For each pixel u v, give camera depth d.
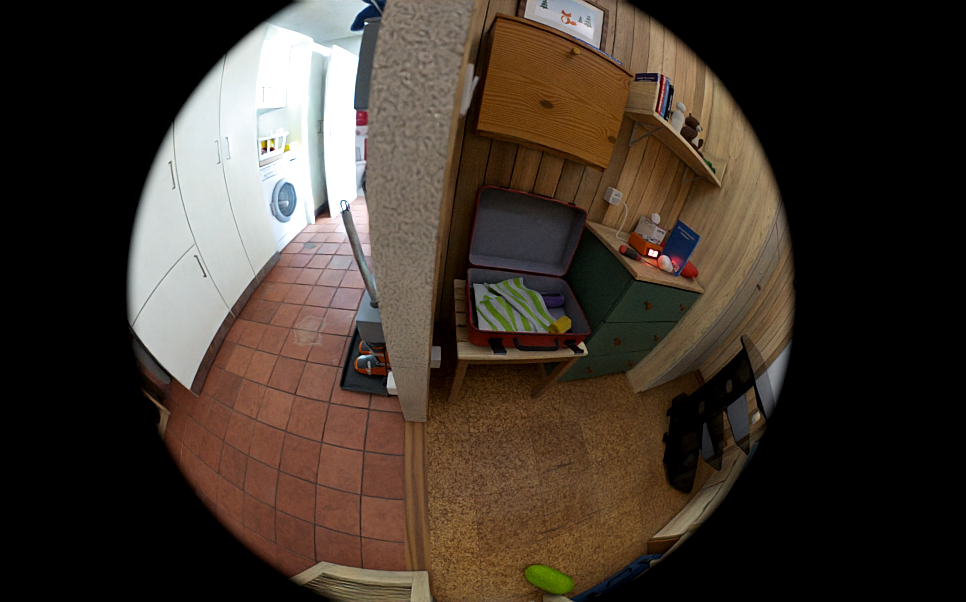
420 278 0.334
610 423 0.918
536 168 0.706
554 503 0.609
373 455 0.716
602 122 0.451
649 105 0.352
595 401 1.029
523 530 0.515
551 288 0.923
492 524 0.544
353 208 2.475
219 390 0.631
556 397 1.044
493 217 0.811
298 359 0.963
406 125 0.189
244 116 0.606
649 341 0.887
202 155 0.419
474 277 0.876
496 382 1.086
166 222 0.306
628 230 0.881
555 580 0.237
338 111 1.579
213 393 0.597
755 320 0.574
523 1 0.227
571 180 0.732
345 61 1.198
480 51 0.408
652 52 0.241
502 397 1.024
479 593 0.252
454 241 0.908
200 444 0.341
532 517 0.564
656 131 0.436
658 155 0.596
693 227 0.702
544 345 0.697
